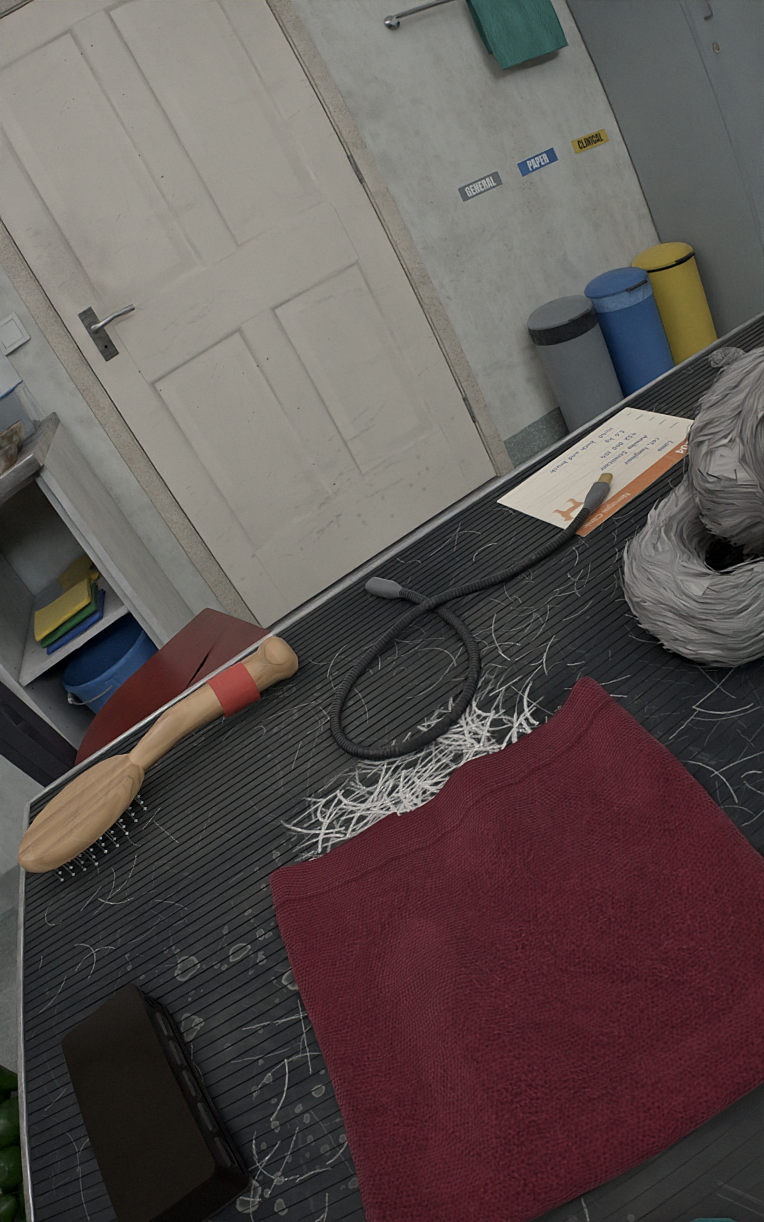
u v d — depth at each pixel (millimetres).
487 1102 210
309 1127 246
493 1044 225
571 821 299
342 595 559
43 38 1382
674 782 278
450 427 2233
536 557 469
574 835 292
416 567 542
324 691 471
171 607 1813
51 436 1541
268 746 454
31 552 1868
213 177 1707
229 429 1991
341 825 372
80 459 1761
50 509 1847
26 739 890
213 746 479
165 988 331
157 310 1789
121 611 1516
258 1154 243
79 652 1725
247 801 421
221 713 473
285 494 2125
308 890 331
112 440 1860
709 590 320
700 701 327
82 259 1672
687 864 255
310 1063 270
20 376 1713
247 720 485
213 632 1359
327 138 1761
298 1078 265
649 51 1682
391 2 1646
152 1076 262
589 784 310
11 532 1826
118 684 1560
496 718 383
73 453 1707
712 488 325
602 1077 206
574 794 310
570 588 440
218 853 395
